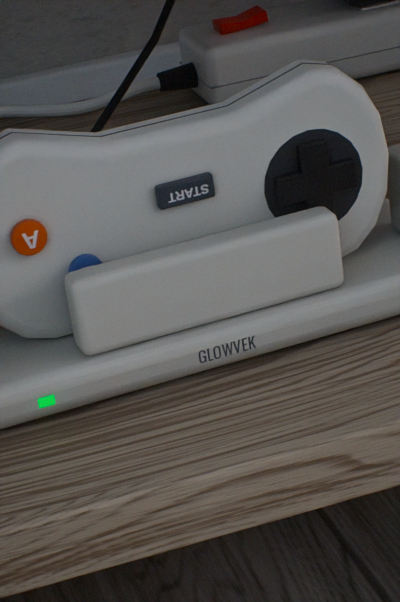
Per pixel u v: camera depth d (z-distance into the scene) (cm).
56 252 50.3
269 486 46.8
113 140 50.2
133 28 90.4
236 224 52.1
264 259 50.9
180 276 50.1
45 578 45.7
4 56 88.8
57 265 50.5
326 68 51.8
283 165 51.9
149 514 45.9
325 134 52.0
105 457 47.7
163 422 49.2
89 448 48.3
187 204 51.3
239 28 76.1
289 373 50.9
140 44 90.8
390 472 47.8
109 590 63.5
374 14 76.0
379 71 77.0
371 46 76.3
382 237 55.7
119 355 50.2
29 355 51.0
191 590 62.8
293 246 51.1
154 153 50.3
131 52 90.3
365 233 54.0
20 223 49.4
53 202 49.7
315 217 51.3
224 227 52.0
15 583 45.5
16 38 88.7
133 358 50.2
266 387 50.3
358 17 75.9
